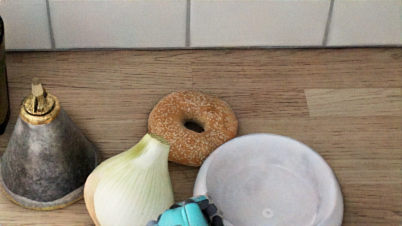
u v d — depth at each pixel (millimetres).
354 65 840
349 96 805
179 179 731
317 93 810
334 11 829
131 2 826
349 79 824
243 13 832
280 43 859
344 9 826
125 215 633
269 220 676
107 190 640
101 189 643
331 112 789
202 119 765
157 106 771
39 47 870
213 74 837
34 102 677
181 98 774
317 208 667
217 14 834
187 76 836
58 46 869
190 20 842
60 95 821
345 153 748
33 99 676
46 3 831
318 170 680
